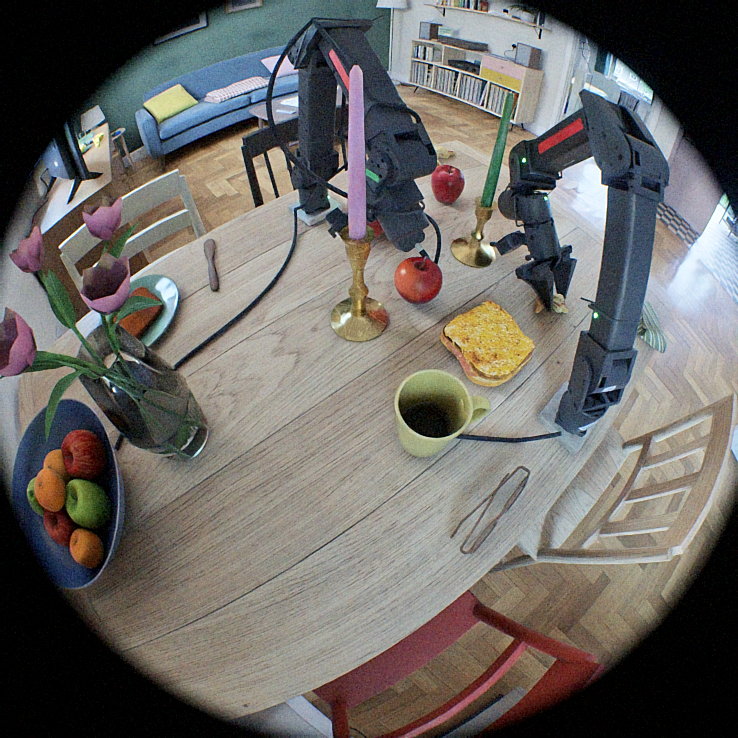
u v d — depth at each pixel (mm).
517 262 647
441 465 450
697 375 1389
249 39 2259
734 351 1498
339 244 656
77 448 342
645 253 286
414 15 2600
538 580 962
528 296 602
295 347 538
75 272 631
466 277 619
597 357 360
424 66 2874
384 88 340
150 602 324
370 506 422
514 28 1966
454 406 428
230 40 2142
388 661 515
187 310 575
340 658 314
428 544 397
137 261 1135
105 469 400
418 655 522
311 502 423
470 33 2378
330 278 610
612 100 3579
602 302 346
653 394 1331
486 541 396
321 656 314
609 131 235
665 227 2178
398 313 573
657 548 314
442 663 818
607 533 508
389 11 2693
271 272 618
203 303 583
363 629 337
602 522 557
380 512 418
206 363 521
